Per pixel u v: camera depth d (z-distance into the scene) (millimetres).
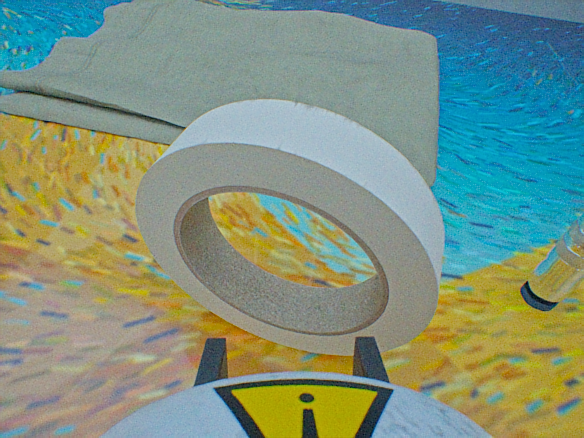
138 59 331
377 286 153
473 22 457
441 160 284
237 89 321
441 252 128
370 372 78
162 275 209
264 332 182
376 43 381
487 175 275
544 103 343
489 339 192
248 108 119
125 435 53
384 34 386
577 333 197
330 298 176
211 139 110
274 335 181
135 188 252
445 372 180
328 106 310
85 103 304
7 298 196
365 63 344
